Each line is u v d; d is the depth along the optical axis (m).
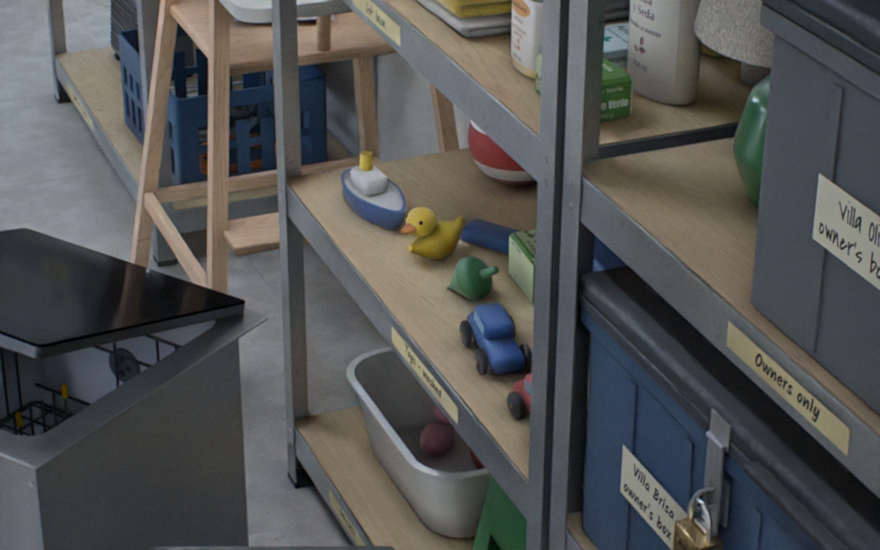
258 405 3.243
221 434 2.665
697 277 1.666
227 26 3.013
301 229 2.756
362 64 3.524
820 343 1.521
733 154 1.895
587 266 1.935
